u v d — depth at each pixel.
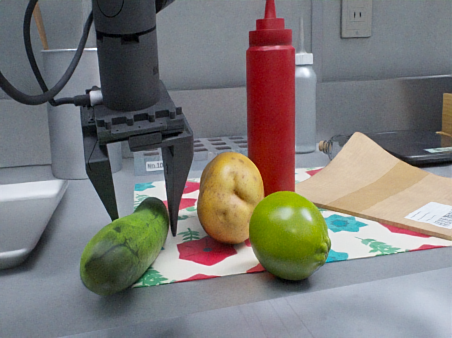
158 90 0.436
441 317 0.246
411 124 1.007
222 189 0.436
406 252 0.439
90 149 0.417
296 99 0.945
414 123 1.008
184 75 0.921
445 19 1.017
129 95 0.414
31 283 0.406
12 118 0.840
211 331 0.241
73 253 0.466
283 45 0.479
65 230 0.529
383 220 0.507
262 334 0.237
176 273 0.411
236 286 0.388
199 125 0.912
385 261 0.422
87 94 0.427
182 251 0.457
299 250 0.365
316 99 0.953
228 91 0.913
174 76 0.917
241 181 0.438
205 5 0.908
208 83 0.933
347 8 0.961
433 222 0.493
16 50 0.851
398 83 0.985
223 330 0.241
